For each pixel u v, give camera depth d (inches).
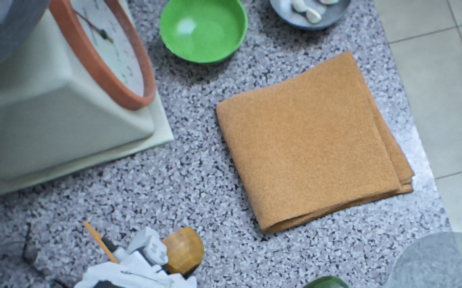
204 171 23.08
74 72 17.74
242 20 23.20
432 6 60.50
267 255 22.49
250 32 24.09
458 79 59.10
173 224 22.71
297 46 23.98
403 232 22.62
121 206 22.85
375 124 22.66
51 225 22.73
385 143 22.72
